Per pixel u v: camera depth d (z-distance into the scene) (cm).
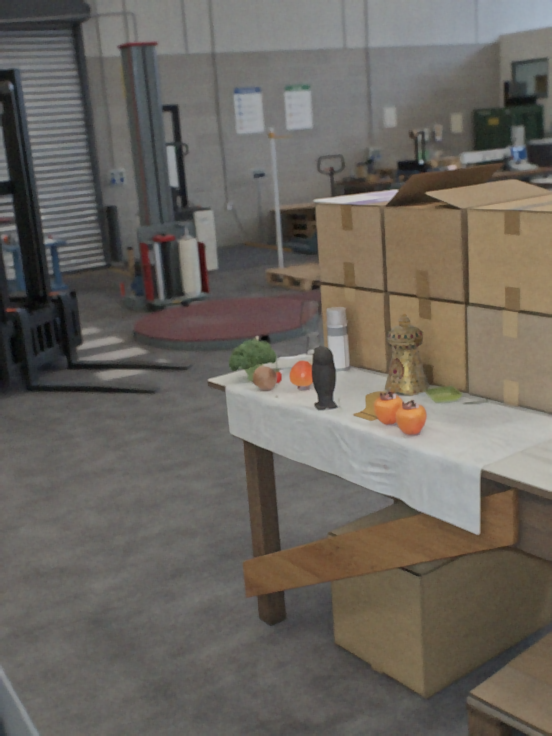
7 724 175.6
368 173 1285.5
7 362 594.7
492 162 1446.1
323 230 288.4
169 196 856.8
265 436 267.7
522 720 224.5
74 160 1119.5
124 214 1172.0
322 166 1308.0
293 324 720.5
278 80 1246.3
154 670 284.2
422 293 258.7
